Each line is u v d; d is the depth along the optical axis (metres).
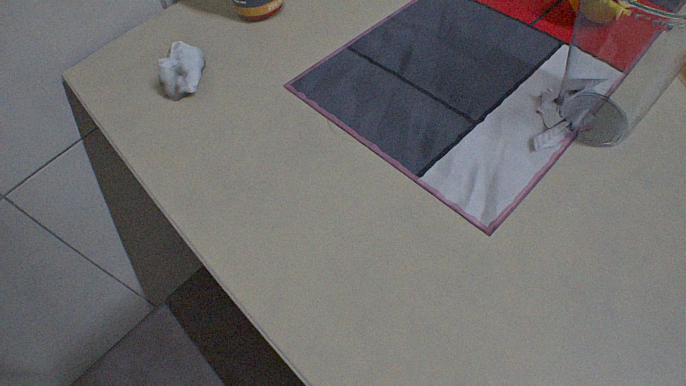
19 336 0.613
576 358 0.226
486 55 0.371
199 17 0.460
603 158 0.298
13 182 0.479
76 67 0.439
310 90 0.368
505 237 0.273
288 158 0.330
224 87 0.386
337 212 0.298
